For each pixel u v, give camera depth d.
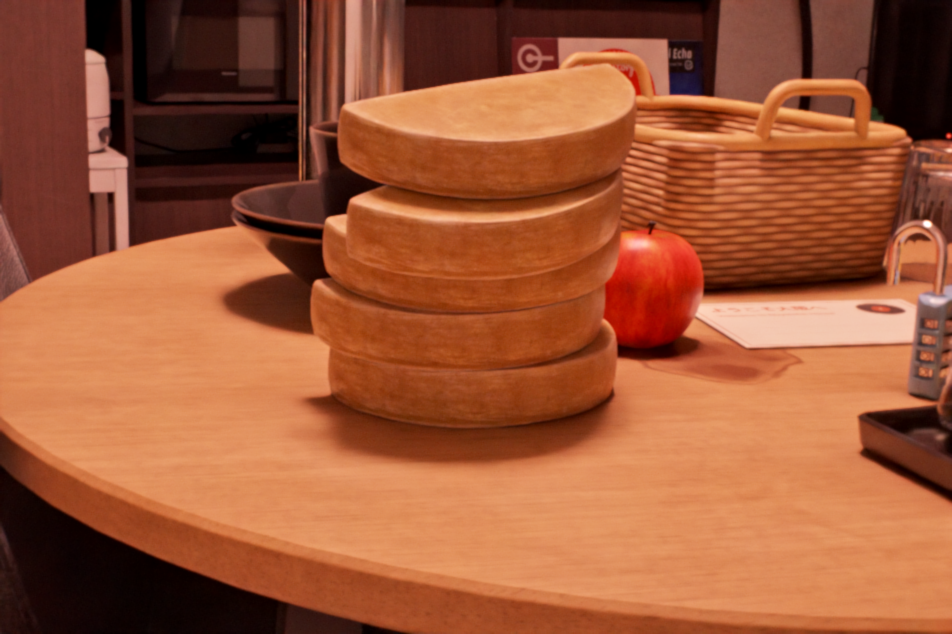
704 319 0.814
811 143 0.887
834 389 0.689
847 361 0.741
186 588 0.983
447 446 0.588
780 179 0.889
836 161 0.903
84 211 1.883
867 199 0.925
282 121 3.596
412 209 0.569
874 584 0.465
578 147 0.581
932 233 0.670
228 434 0.594
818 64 4.369
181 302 0.823
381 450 0.580
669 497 0.538
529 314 0.606
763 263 0.904
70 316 0.782
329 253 0.630
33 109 1.824
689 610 0.443
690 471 0.567
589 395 0.635
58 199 1.865
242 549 0.492
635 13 3.561
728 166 0.868
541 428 0.615
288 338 0.751
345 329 0.617
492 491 0.538
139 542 0.523
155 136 3.541
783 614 0.441
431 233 0.563
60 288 0.848
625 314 0.730
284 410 0.628
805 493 0.547
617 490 0.544
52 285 0.856
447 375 0.607
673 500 0.535
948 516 0.527
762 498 0.540
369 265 0.607
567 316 0.618
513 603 0.453
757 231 0.894
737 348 0.758
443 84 3.347
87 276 0.883
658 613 0.444
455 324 0.599
